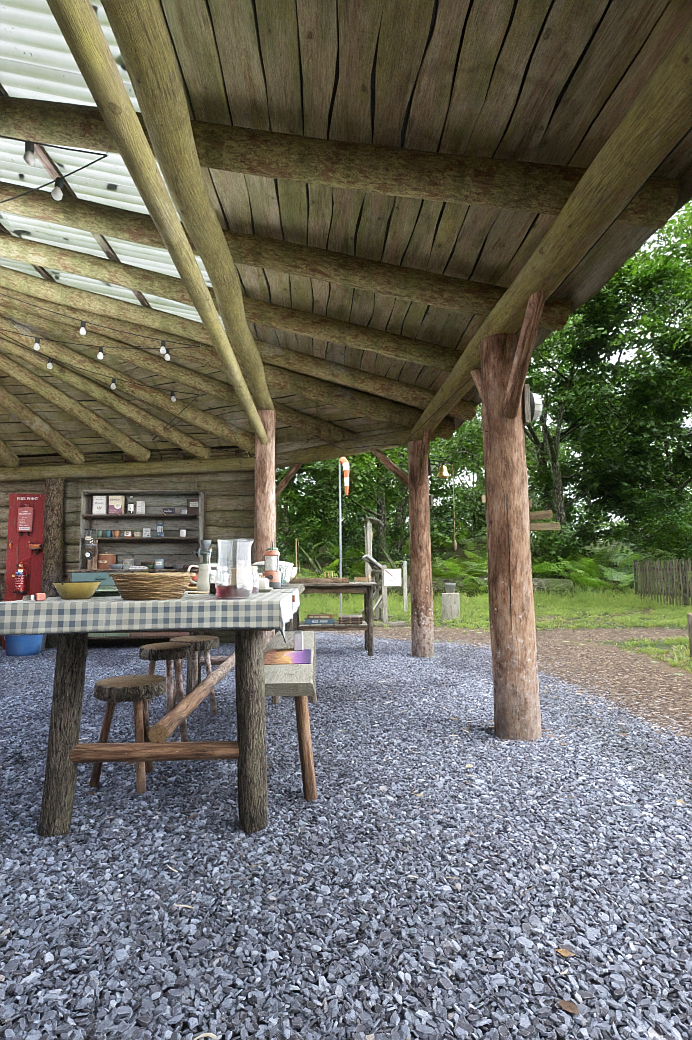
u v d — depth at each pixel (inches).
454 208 99.35
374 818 71.92
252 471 257.45
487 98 75.87
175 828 69.50
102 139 89.29
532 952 46.56
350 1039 37.87
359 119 83.46
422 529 210.45
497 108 77.16
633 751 98.13
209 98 85.07
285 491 716.48
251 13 70.09
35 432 231.56
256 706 70.54
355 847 64.42
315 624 213.87
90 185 114.95
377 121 83.26
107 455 262.65
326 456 236.46
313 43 72.68
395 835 67.64
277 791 81.46
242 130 85.69
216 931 49.73
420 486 212.26
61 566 246.90
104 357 205.46
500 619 107.63
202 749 70.28
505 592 107.58
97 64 51.21
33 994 42.51
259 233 118.93
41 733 111.61
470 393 191.78
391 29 68.76
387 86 76.97
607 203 72.20
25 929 50.08
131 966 46.46
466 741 104.21
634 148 63.45
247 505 257.53
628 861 60.74
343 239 115.15
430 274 114.88
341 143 84.39
